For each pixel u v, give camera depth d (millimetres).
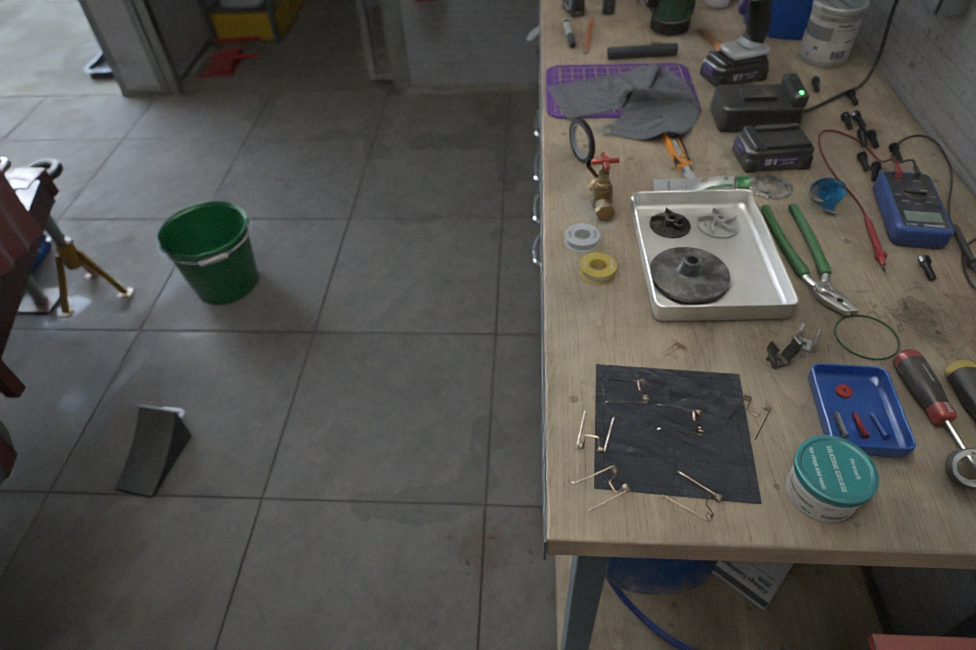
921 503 701
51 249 2511
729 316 884
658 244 1003
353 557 1620
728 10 1581
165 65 3199
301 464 1808
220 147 2960
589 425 788
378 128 3010
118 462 1840
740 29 1507
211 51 3658
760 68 1315
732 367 838
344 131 3005
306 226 2535
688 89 1279
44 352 2143
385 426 1882
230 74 3434
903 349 846
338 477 1775
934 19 1170
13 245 1193
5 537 1700
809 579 1329
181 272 2159
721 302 914
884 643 643
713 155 1165
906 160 1071
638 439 770
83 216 2648
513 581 1561
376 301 2234
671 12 1459
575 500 722
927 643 642
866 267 952
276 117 3122
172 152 2950
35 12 4177
